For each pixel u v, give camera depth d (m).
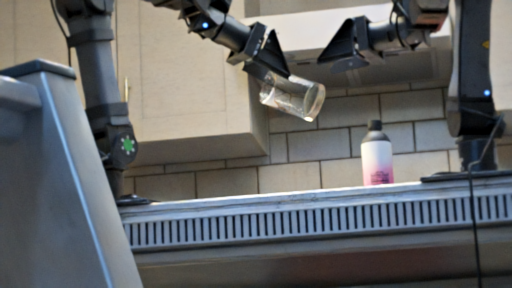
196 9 2.397
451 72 4.002
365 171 2.304
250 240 1.983
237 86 3.853
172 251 2.031
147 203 2.054
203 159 4.133
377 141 2.301
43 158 0.800
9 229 0.808
